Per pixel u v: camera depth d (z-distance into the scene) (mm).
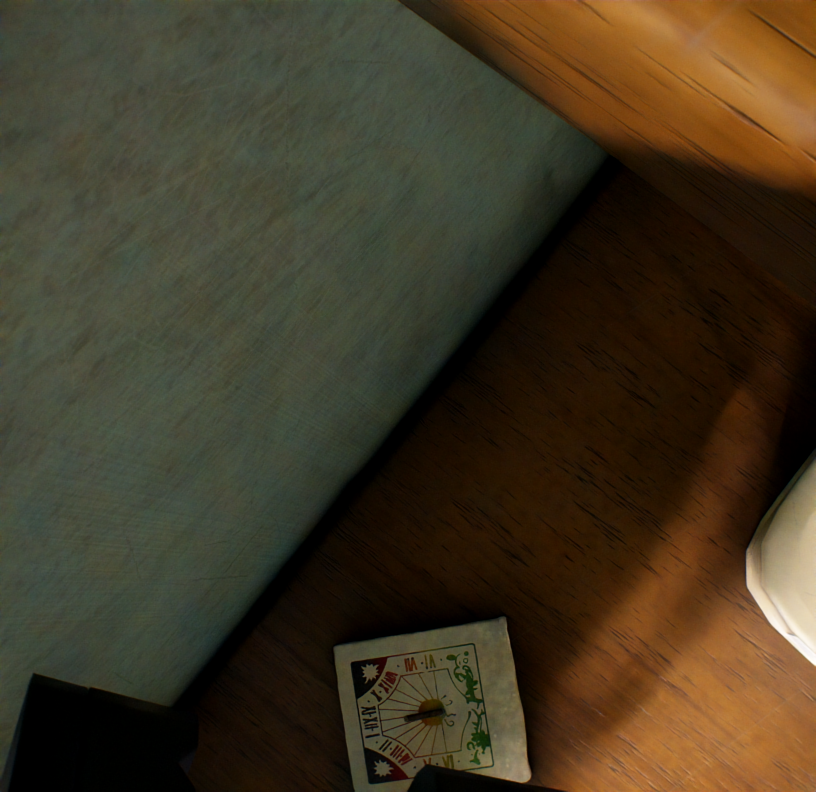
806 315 455
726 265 460
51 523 267
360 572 465
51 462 248
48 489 255
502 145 355
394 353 404
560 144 404
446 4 79
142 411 269
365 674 448
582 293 466
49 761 110
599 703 449
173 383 273
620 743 446
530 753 450
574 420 461
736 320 458
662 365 459
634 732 446
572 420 461
